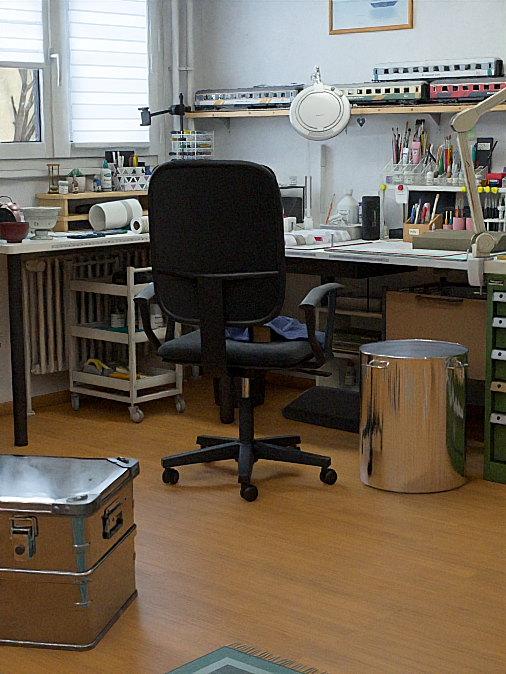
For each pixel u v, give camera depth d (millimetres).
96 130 5508
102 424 5154
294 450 4256
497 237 4494
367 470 4199
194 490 4186
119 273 5344
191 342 4133
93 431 5034
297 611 3118
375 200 5107
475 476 4322
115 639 2956
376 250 4582
